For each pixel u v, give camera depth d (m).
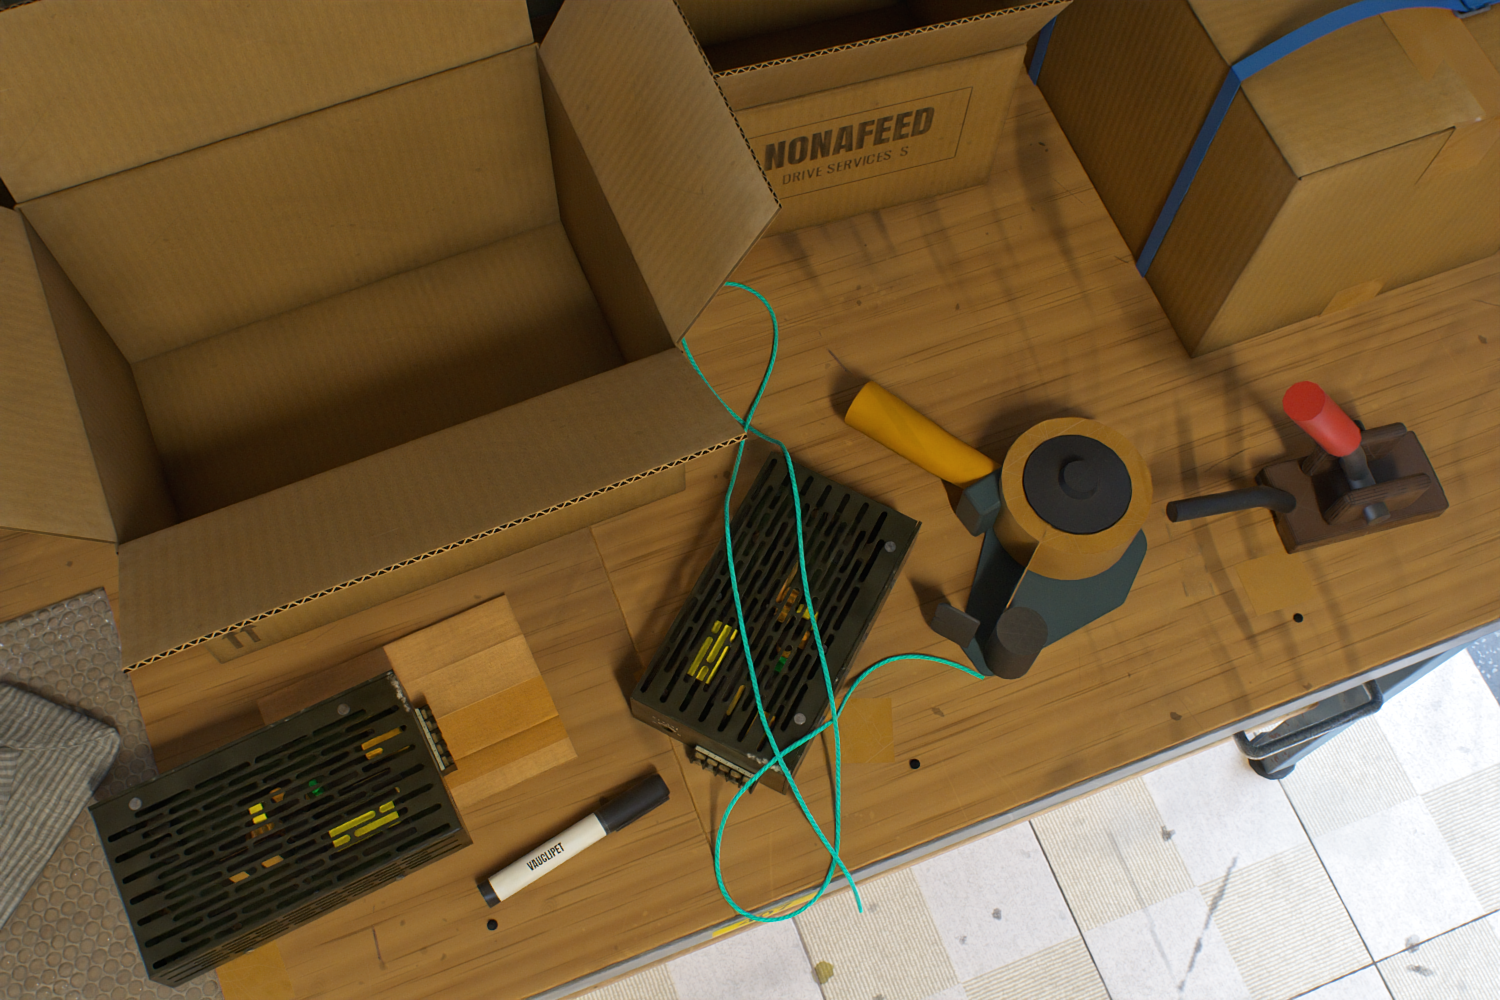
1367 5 0.953
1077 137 1.204
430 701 1.024
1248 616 1.072
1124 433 1.124
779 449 1.110
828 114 1.057
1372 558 1.093
